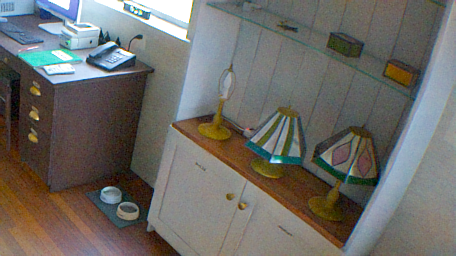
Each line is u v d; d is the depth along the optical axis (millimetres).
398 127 1507
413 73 1248
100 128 2801
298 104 1896
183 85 2120
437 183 1428
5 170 3117
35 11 3695
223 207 2070
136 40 2780
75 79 2502
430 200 1468
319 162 1565
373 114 1590
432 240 1486
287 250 1805
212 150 2039
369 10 1471
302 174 1902
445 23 1029
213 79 2178
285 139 1754
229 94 2233
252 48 2028
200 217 2236
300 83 1856
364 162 1474
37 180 3038
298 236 1740
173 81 2601
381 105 1548
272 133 1776
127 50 2831
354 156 1473
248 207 1935
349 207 1725
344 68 1649
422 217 1512
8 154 3274
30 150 2983
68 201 2873
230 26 2027
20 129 3035
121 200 2892
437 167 1415
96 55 2663
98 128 2794
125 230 2675
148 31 2642
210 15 1941
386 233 1675
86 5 3100
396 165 1345
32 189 2959
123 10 2787
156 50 2651
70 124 2686
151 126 2883
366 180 1479
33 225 2686
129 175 3119
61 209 2810
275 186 1822
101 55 2701
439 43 1069
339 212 1666
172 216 2426
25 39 2950
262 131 1811
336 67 1680
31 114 2782
